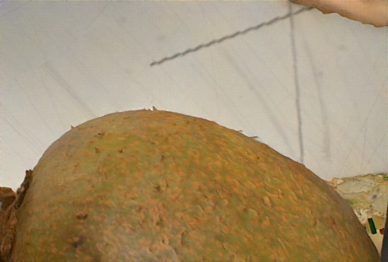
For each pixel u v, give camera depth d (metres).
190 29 0.174
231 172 0.090
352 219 0.096
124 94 0.188
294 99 0.184
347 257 0.091
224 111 0.189
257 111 0.188
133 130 0.091
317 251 0.088
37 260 0.087
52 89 0.189
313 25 0.170
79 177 0.087
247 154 0.094
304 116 0.187
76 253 0.084
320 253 0.088
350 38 0.172
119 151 0.089
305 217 0.091
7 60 0.184
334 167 0.197
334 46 0.173
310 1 0.153
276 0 0.167
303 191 0.094
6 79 0.188
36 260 0.087
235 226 0.085
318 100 0.184
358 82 0.179
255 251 0.084
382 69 0.176
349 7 0.153
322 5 0.154
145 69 0.182
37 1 0.173
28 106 0.193
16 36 0.179
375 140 0.190
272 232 0.086
